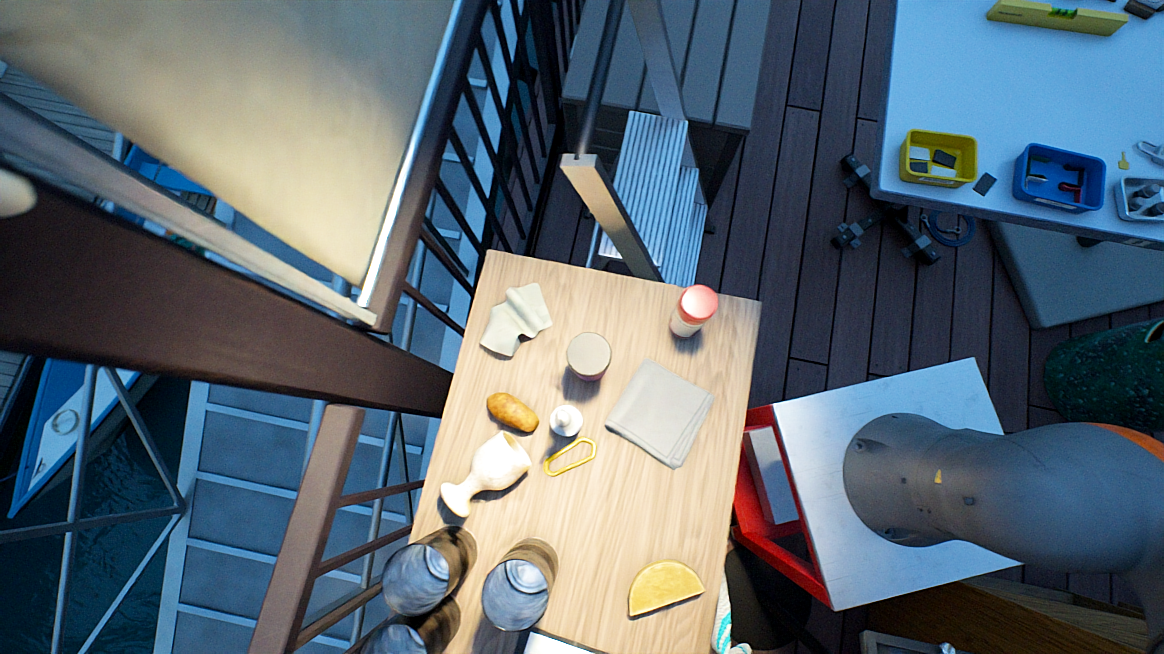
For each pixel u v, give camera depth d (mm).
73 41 362
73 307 397
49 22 347
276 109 559
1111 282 1892
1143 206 1235
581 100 1489
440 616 893
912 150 1258
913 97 1303
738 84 1493
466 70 980
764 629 1688
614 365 1086
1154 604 556
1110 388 1638
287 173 596
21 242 355
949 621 1329
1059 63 1324
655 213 1309
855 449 1009
